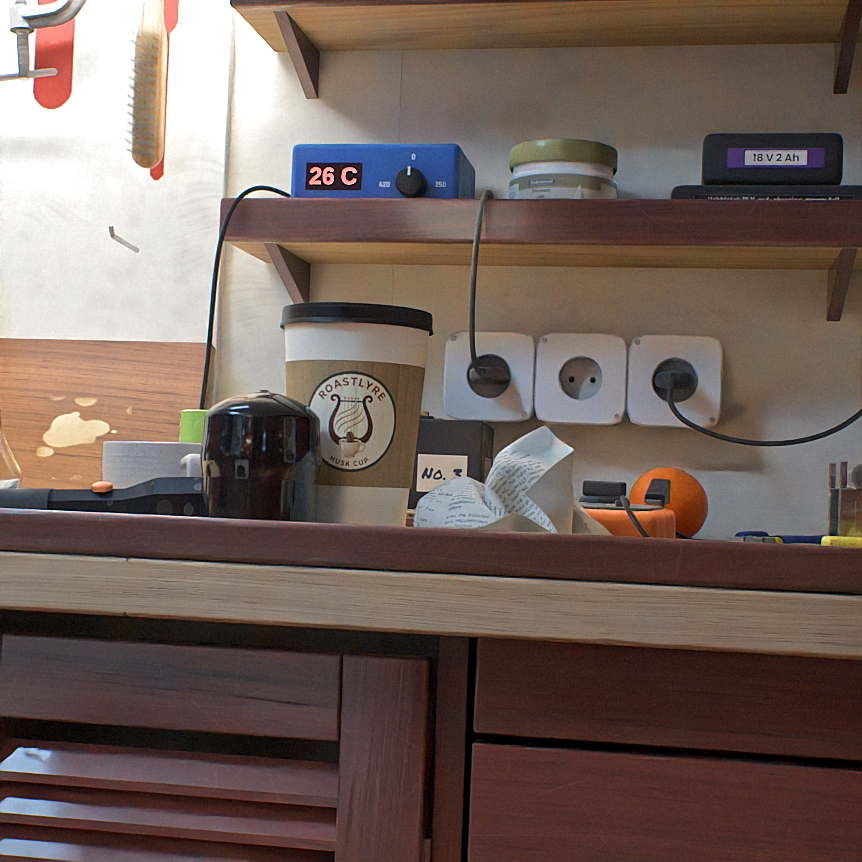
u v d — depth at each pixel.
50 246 1.376
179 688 0.731
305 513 0.780
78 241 1.371
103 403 1.321
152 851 0.736
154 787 0.732
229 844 0.734
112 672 0.737
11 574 0.723
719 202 1.139
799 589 0.655
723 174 1.177
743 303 1.270
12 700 0.747
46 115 1.382
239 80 1.363
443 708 0.721
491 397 1.264
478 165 1.318
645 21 1.224
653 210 1.148
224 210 1.213
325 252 1.270
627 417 1.284
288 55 1.355
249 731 0.723
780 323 1.263
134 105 1.308
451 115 1.325
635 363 1.242
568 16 1.219
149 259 1.357
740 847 0.675
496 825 0.696
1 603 0.723
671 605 0.664
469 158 1.320
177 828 0.728
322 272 1.341
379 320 0.814
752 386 1.266
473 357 1.155
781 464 1.258
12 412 1.333
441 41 1.303
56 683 0.743
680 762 0.682
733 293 1.272
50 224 1.377
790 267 1.251
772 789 0.673
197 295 1.347
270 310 1.348
